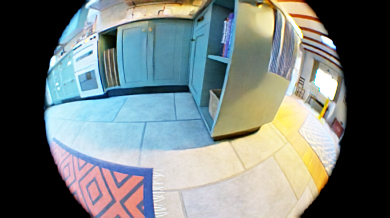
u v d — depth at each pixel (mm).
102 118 599
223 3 290
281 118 912
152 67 881
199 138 617
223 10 343
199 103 674
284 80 404
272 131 704
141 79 922
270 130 716
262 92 404
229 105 393
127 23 524
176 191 314
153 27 647
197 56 693
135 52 743
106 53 650
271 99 458
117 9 545
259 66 318
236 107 411
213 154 518
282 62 251
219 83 620
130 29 580
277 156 465
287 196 171
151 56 814
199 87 657
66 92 467
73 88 546
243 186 332
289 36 181
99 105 745
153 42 745
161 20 624
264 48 274
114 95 952
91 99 822
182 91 1185
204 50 515
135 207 181
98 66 635
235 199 274
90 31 487
